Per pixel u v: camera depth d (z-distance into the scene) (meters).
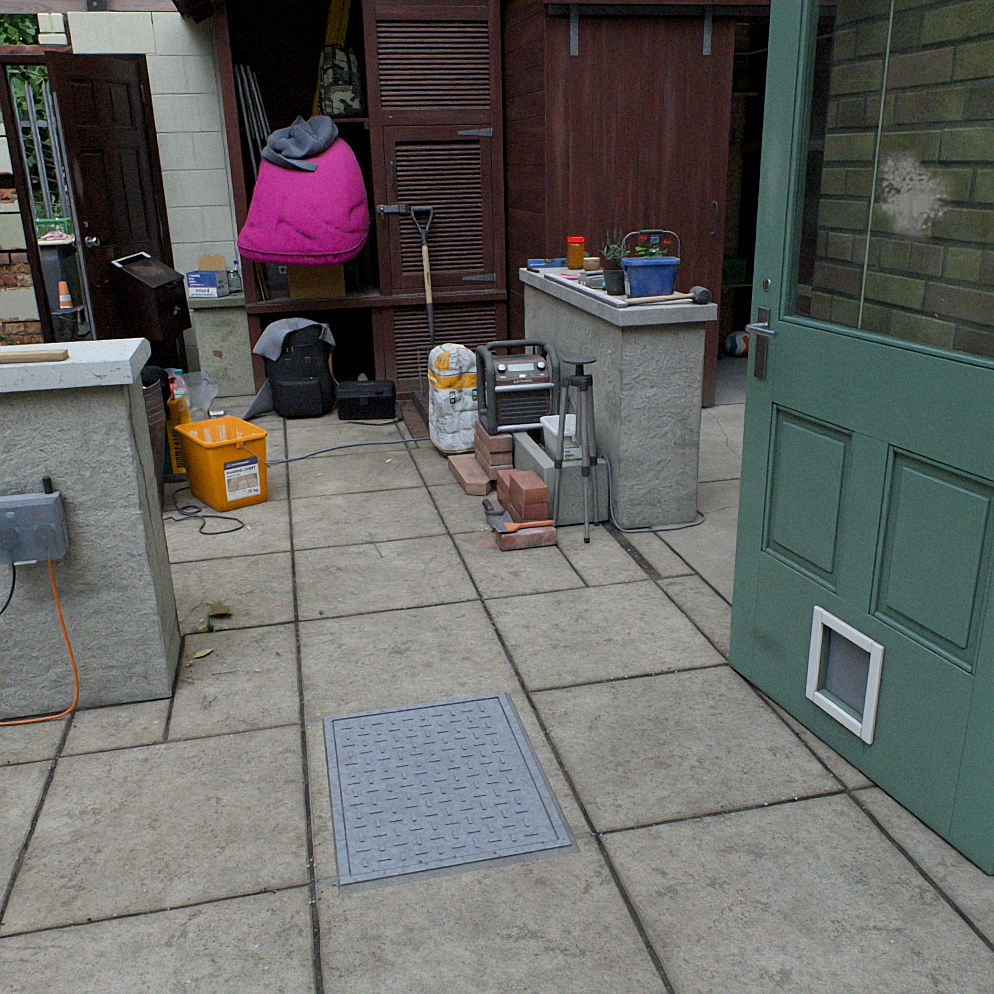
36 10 5.792
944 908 1.850
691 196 5.071
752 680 2.627
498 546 3.625
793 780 2.238
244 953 1.787
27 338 6.257
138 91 5.898
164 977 1.739
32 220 6.075
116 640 2.565
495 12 5.356
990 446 1.767
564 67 4.720
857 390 2.078
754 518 2.509
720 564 3.417
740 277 6.861
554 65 4.707
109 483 2.429
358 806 2.187
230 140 5.270
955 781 1.968
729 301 7.176
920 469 1.956
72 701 2.596
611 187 4.962
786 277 2.259
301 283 5.606
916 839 2.037
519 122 5.305
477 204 5.684
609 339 3.638
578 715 2.519
